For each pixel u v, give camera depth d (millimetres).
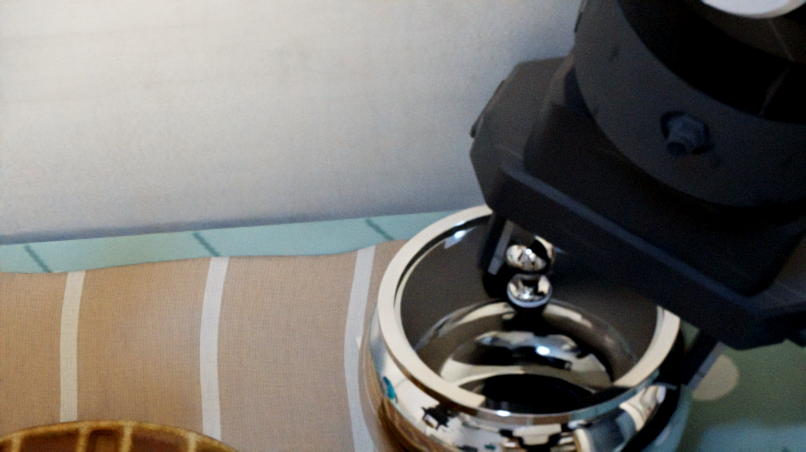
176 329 747
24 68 799
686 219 514
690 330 700
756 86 433
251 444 694
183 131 817
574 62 500
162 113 811
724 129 451
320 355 723
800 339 537
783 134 446
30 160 834
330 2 765
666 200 514
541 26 766
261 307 749
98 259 787
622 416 586
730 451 652
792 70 424
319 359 721
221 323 746
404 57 782
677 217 516
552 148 529
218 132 816
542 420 578
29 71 800
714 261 520
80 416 718
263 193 838
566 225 547
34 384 736
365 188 833
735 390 673
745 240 505
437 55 780
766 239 499
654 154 473
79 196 846
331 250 768
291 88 797
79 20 780
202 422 706
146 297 764
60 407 724
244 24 776
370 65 786
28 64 797
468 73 785
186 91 802
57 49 791
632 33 456
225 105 806
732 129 449
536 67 567
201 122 813
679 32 438
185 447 648
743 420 661
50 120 817
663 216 520
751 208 494
